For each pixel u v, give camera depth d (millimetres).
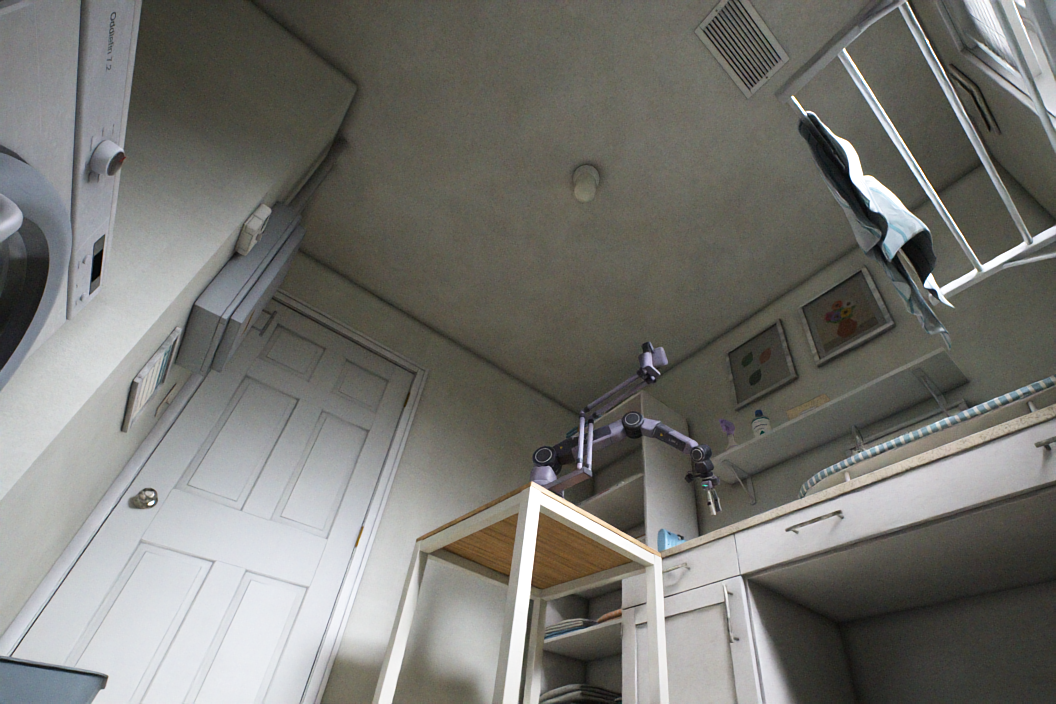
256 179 1514
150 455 1854
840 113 2020
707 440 2664
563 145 2180
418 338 2946
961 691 1421
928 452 1233
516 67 1964
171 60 1505
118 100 759
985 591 1457
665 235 2481
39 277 752
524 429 3187
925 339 1985
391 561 2253
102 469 1466
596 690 2147
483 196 2381
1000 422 1262
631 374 3256
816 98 1984
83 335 1052
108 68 696
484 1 1811
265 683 1776
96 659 1528
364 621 2068
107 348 1069
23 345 794
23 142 629
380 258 2685
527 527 1307
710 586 1553
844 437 2065
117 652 1564
